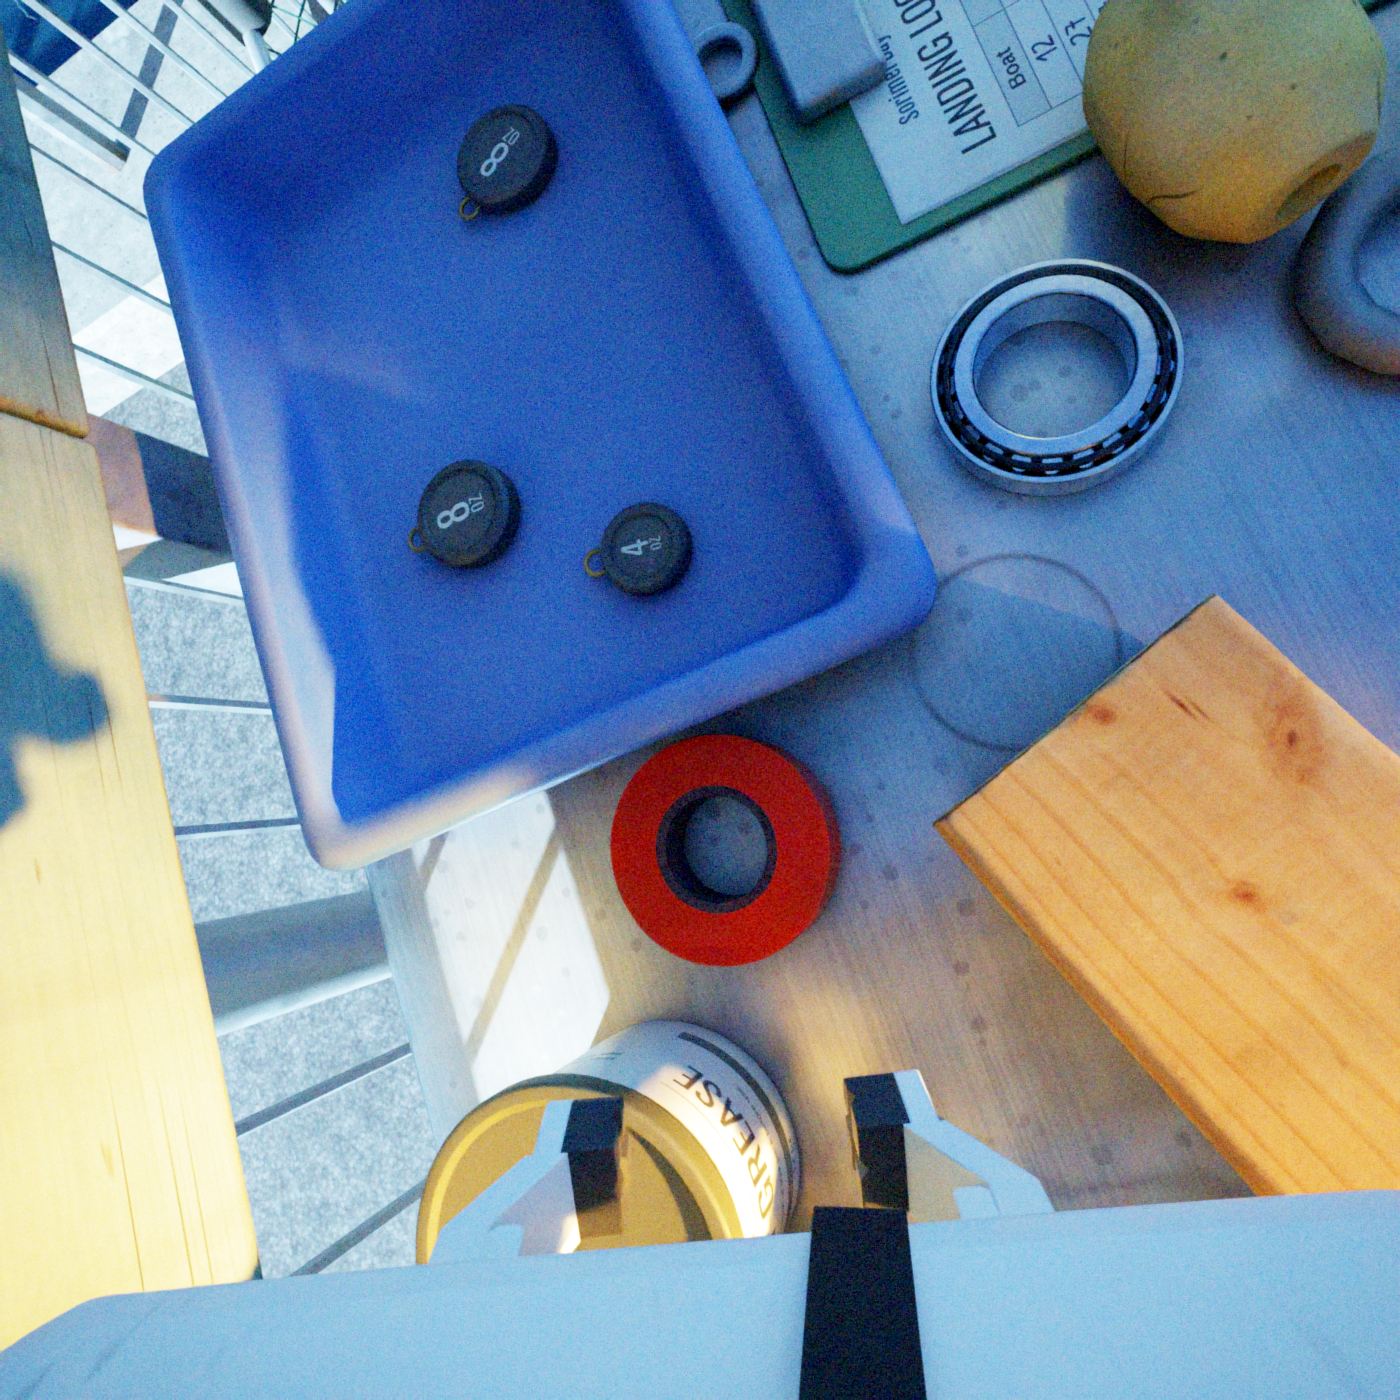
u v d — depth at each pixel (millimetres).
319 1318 111
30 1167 245
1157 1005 196
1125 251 299
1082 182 307
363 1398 101
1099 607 291
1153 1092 271
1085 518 295
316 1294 115
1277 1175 185
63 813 290
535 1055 345
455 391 388
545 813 355
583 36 384
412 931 371
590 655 350
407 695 379
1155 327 278
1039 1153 280
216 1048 307
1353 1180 181
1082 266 289
